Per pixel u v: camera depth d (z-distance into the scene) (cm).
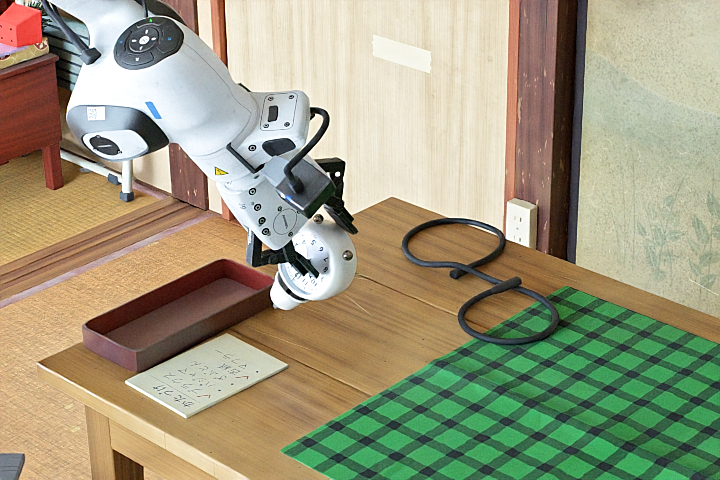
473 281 208.2
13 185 407.1
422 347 193.9
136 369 189.1
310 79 354.7
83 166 410.2
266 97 173.5
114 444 192.8
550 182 315.9
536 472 170.7
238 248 374.8
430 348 193.7
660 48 295.5
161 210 393.7
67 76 399.9
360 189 355.4
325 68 350.4
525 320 198.9
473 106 325.1
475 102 324.4
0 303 353.2
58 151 400.8
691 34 290.1
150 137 168.8
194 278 205.5
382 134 345.2
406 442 176.0
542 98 310.3
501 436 176.8
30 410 315.6
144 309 200.6
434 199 341.0
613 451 173.8
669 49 294.3
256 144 170.4
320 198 166.9
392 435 177.2
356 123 349.5
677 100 296.8
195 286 206.0
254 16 360.3
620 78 303.8
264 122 171.3
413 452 174.3
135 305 199.2
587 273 209.6
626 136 307.2
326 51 348.5
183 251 373.9
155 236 380.6
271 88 364.3
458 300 203.8
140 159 405.5
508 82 314.7
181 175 394.3
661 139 302.0
